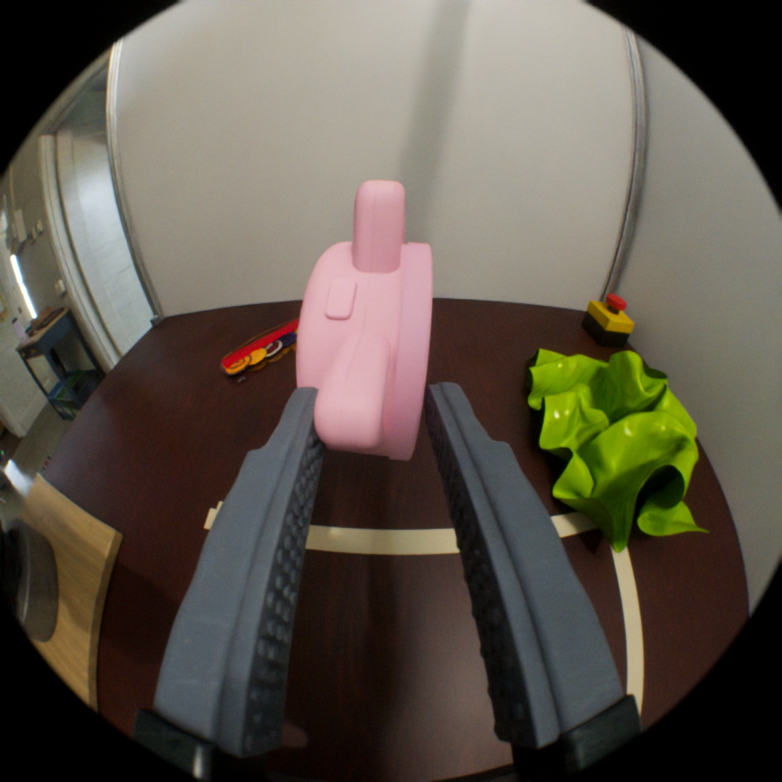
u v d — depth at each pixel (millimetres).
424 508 203
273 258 429
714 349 178
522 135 261
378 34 157
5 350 759
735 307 127
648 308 314
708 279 168
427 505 205
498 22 109
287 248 417
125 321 1321
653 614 91
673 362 266
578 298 444
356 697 96
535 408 260
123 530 164
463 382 309
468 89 221
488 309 444
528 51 142
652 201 233
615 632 96
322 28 142
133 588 126
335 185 345
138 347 414
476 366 330
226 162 299
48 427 1150
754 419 102
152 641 96
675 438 131
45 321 778
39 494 142
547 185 311
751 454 100
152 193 307
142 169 266
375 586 159
